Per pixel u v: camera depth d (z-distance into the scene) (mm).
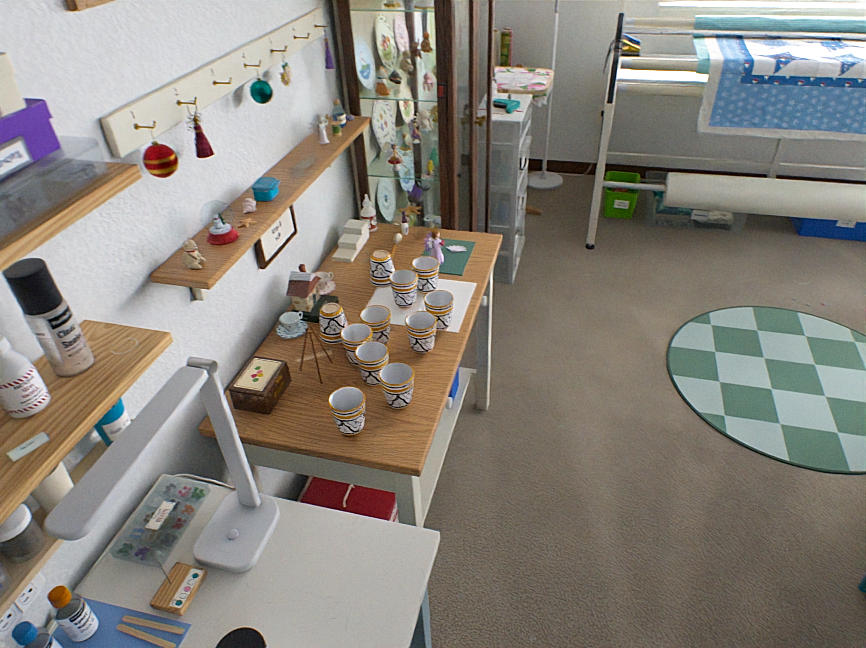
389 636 994
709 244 3382
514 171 2770
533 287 3113
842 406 2382
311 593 1057
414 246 1978
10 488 756
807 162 3766
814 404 2396
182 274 1174
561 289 3090
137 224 1132
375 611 1028
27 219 692
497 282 3157
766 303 2935
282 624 1016
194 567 1086
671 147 3919
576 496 2103
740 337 2734
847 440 2248
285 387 1456
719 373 2555
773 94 2674
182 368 945
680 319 2861
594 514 2044
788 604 1780
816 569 1862
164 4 1126
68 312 882
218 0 1277
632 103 3820
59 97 935
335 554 1114
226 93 1317
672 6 3372
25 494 765
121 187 786
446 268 1859
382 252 1782
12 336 910
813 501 2053
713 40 2921
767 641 1701
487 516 2053
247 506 1179
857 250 3278
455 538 1991
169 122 1155
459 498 2114
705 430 2317
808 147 3714
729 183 3064
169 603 1035
